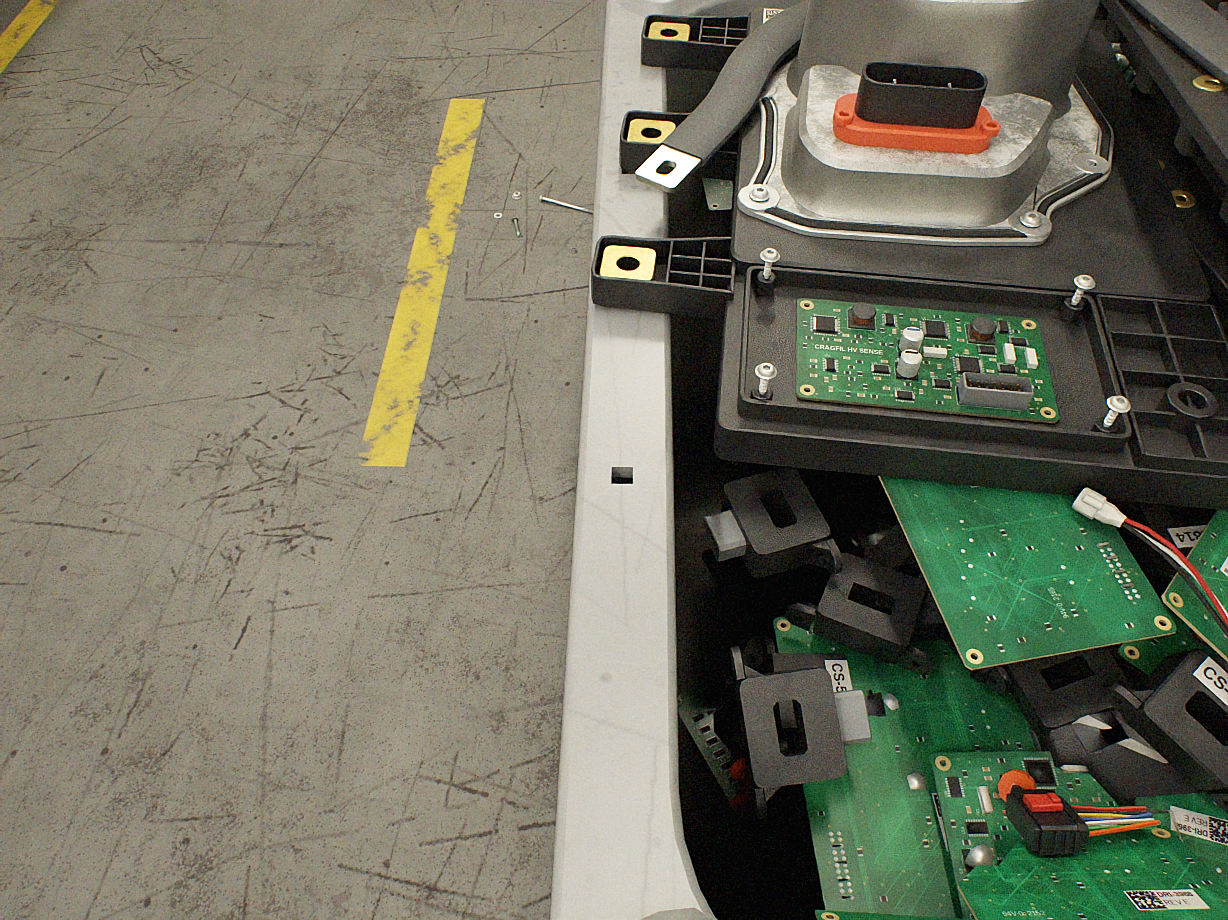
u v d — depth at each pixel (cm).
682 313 51.4
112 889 109.0
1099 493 44.8
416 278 174.0
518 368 159.8
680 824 35.1
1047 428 43.3
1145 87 55.3
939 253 51.1
